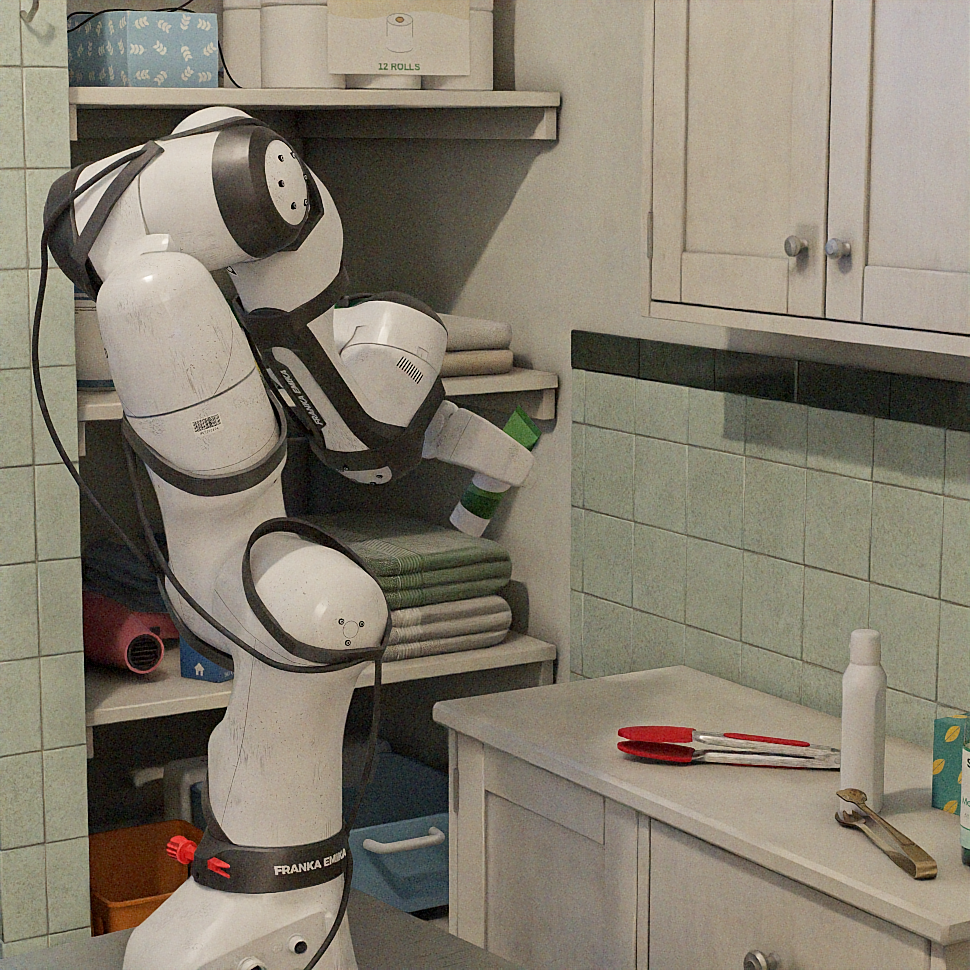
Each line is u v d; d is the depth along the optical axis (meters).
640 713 2.485
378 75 2.809
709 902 2.135
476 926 2.515
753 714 2.481
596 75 2.818
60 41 2.489
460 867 2.536
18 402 2.519
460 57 2.857
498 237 3.044
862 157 2.155
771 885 2.052
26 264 2.503
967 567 2.315
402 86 2.821
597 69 2.815
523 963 2.447
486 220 3.067
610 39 2.787
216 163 1.750
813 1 2.198
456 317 3.016
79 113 3.287
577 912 2.346
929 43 2.074
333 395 2.029
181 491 1.771
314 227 1.911
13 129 2.475
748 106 2.306
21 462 2.530
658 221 2.443
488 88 2.896
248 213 1.749
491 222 3.056
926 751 2.335
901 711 2.419
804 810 2.133
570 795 2.329
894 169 2.128
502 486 2.345
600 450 2.866
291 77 2.755
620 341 2.804
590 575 2.908
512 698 2.549
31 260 2.505
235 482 1.760
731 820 2.102
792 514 2.549
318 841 1.850
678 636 2.755
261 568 1.785
